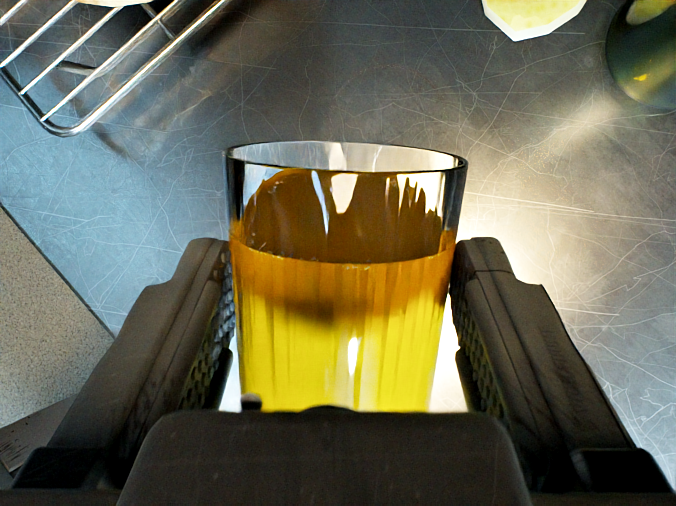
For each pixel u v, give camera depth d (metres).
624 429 0.076
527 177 0.289
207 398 0.111
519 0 0.283
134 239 0.299
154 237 0.299
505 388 0.085
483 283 0.110
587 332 0.285
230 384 0.294
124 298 0.299
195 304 0.105
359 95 0.295
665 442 0.282
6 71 0.270
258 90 0.298
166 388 0.085
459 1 0.294
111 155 0.301
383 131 0.294
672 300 0.284
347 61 0.296
